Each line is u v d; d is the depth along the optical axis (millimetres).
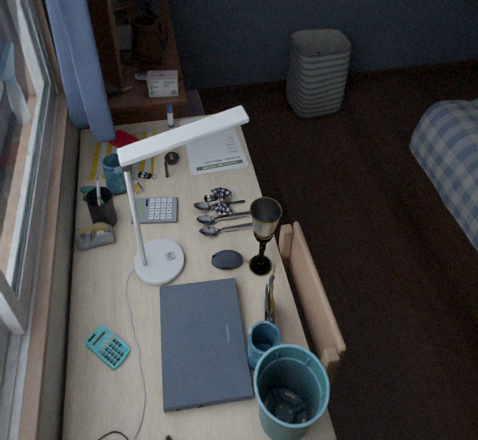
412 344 1952
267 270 1280
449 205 1974
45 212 1149
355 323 2013
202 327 1146
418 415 1759
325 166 2682
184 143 1017
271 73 3117
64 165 1393
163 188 1501
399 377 1856
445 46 3265
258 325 1077
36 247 1075
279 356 988
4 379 868
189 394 1036
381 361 1900
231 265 1279
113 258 1312
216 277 1275
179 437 999
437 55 3304
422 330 1996
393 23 3051
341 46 2904
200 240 1361
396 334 1982
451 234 2112
